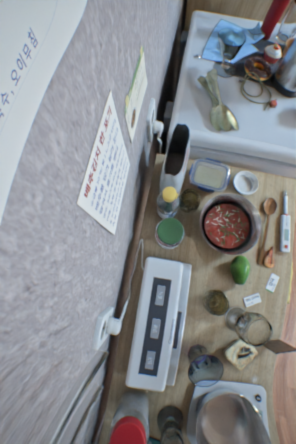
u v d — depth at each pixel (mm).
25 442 226
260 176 801
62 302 261
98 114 271
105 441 611
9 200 143
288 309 1442
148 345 608
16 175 146
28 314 184
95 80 241
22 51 119
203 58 832
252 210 708
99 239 372
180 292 691
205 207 708
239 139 756
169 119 847
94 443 701
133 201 649
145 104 566
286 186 794
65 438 175
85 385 181
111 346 722
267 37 859
